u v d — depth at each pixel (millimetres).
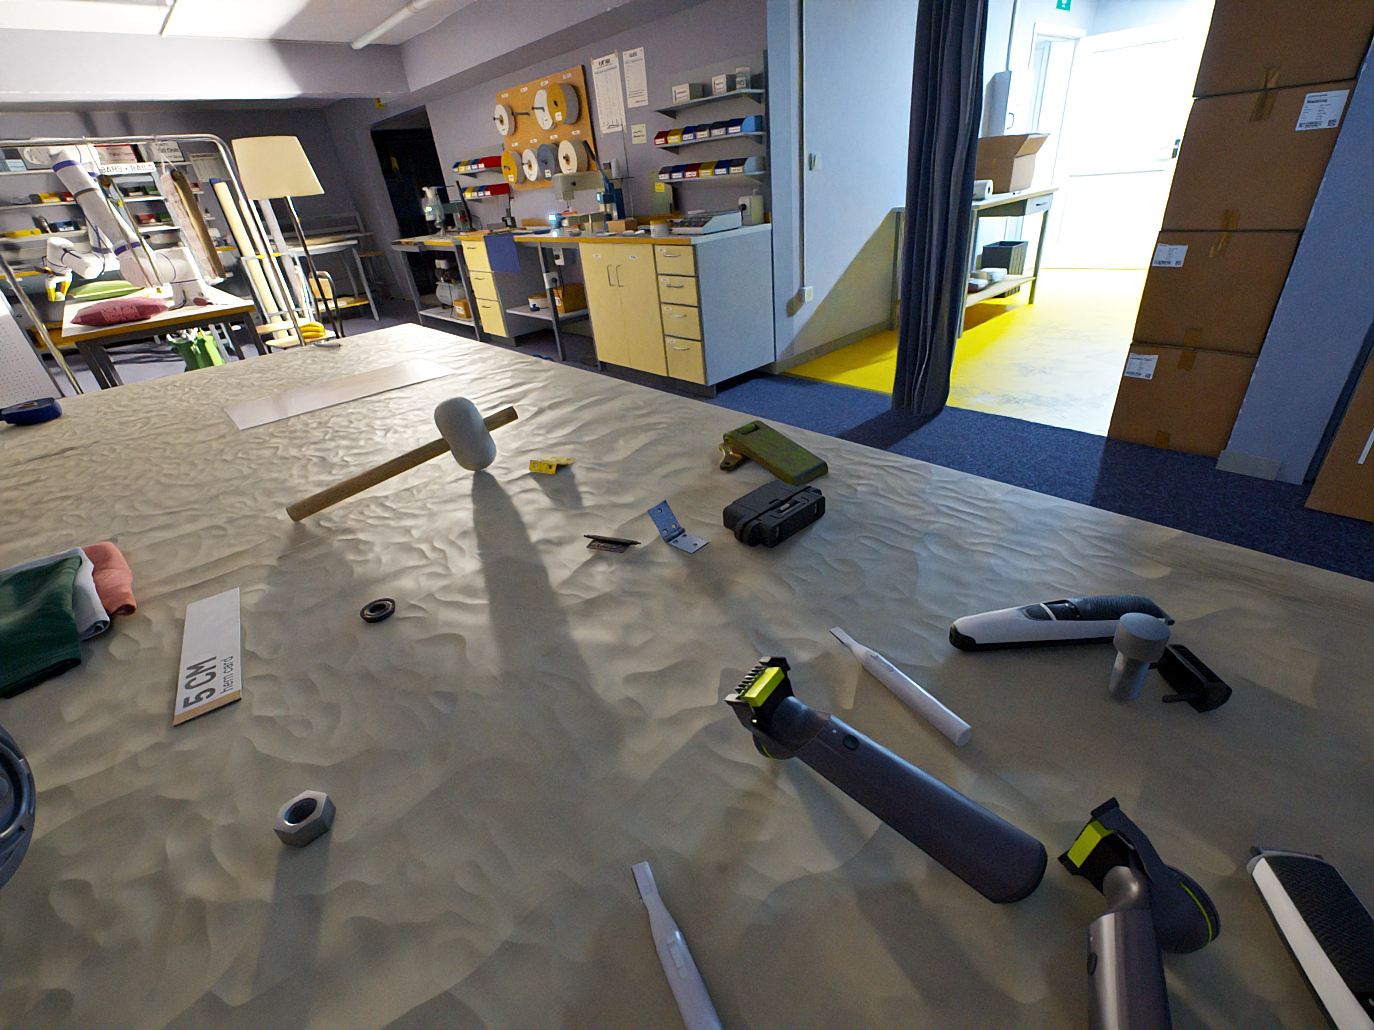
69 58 3935
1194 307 2364
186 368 5074
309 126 7914
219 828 434
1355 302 1982
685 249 3293
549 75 4491
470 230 5157
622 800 426
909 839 370
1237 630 516
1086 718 451
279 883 395
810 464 827
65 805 464
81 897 398
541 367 1462
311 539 802
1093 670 491
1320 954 291
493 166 5264
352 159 7897
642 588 643
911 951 331
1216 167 2172
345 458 1047
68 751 512
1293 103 1985
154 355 6472
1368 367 1966
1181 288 2368
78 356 6815
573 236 3994
